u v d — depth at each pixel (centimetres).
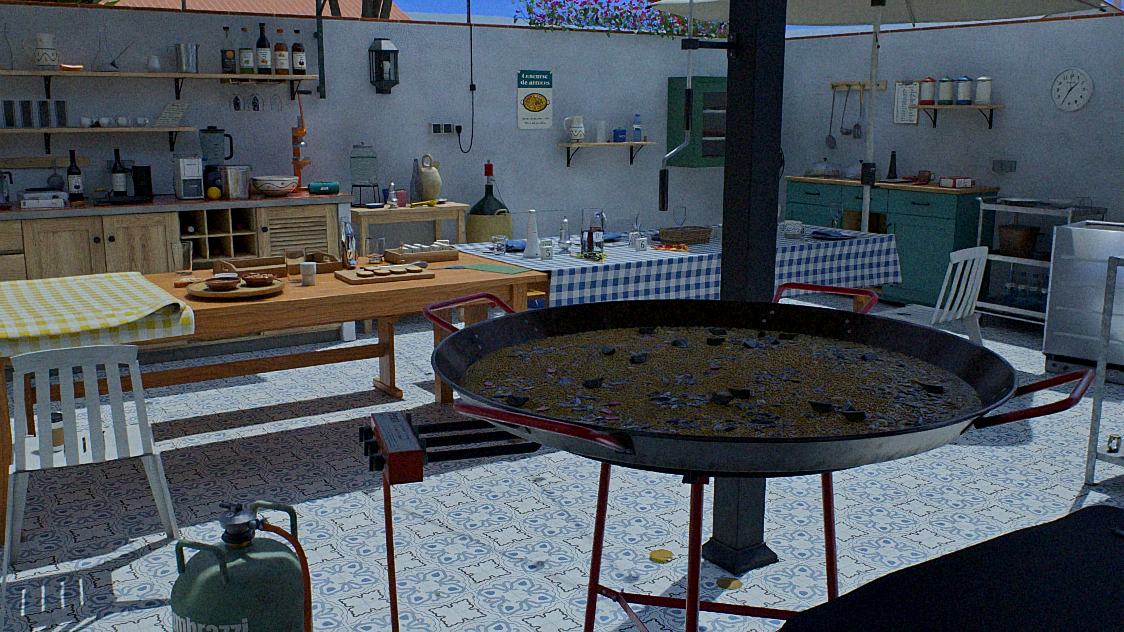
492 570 327.9
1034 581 155.4
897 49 778.6
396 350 624.0
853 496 390.5
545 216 781.8
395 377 561.7
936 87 753.4
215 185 623.4
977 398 198.4
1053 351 563.8
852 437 156.2
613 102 798.0
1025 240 672.4
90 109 600.0
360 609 302.4
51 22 581.7
